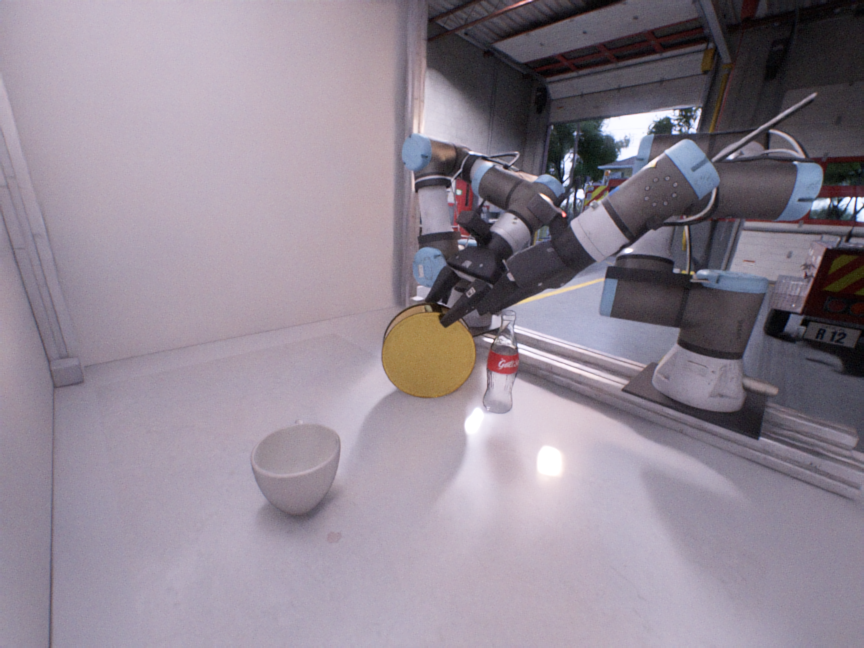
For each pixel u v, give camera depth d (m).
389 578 0.321
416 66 0.975
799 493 0.453
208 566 0.322
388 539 0.358
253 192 0.805
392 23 0.936
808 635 0.295
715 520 0.405
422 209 0.777
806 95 6.707
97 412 0.538
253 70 0.746
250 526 0.364
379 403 0.604
